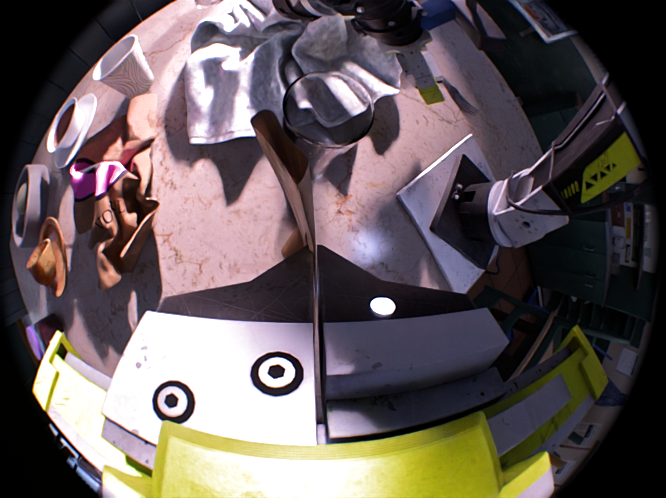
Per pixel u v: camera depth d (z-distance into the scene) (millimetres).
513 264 1450
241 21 178
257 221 277
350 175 294
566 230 894
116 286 238
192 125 226
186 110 233
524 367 526
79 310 216
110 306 237
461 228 313
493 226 247
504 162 355
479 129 332
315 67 221
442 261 329
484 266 334
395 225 315
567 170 96
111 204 192
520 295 1534
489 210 247
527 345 649
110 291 236
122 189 190
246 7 177
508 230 236
